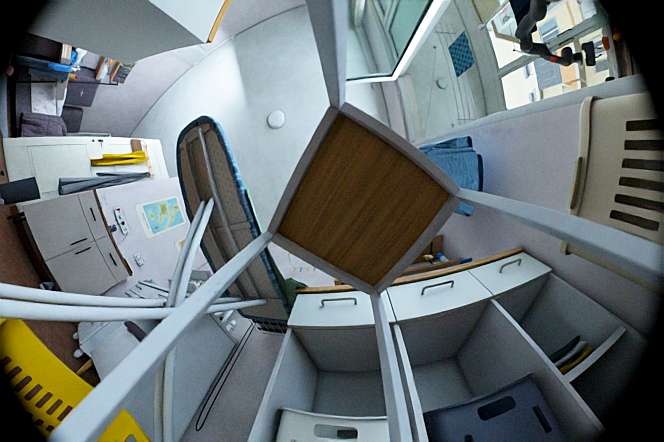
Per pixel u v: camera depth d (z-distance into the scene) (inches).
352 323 16.25
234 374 22.94
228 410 15.20
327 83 6.64
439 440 3.94
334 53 4.00
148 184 53.41
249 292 26.56
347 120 10.67
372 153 11.28
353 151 11.46
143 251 48.21
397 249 13.75
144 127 92.93
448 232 41.64
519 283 11.12
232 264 8.68
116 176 38.73
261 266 23.47
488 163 21.54
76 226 17.37
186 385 14.70
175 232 68.63
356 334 16.48
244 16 48.07
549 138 8.03
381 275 15.00
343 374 21.60
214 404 15.76
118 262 30.69
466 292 14.48
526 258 13.52
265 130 84.78
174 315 4.34
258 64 69.06
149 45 7.53
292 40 61.38
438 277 19.08
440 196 11.44
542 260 11.34
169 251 62.93
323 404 16.64
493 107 47.26
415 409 6.33
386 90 63.16
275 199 99.68
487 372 9.55
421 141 50.07
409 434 3.40
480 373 10.63
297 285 24.37
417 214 12.34
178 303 11.72
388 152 11.05
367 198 12.59
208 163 18.30
